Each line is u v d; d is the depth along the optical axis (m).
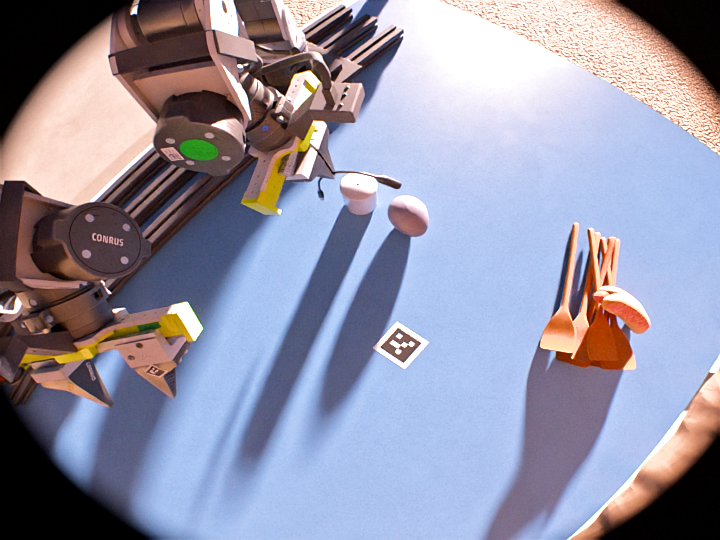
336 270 0.539
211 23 0.179
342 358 0.510
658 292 0.520
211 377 0.507
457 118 0.592
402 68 0.618
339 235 0.551
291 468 0.477
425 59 0.622
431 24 0.643
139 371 0.265
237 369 0.510
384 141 0.585
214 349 0.516
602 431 0.477
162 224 0.535
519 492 0.462
